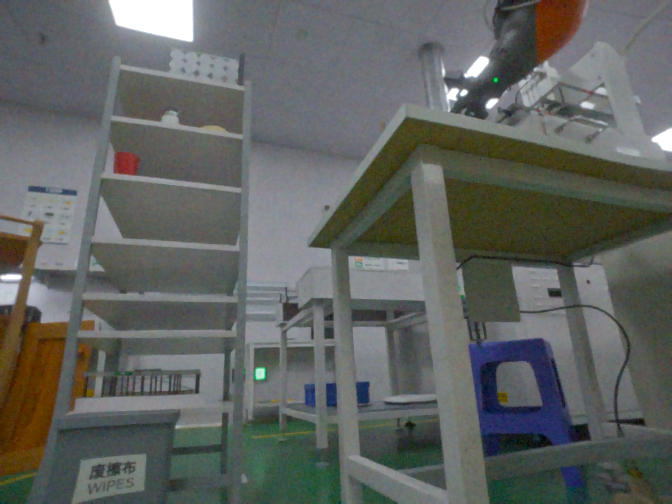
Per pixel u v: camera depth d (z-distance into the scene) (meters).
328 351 4.225
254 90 3.883
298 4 3.000
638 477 1.003
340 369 0.951
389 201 0.784
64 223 3.715
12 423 1.320
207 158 1.390
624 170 0.767
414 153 0.658
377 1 3.009
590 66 1.050
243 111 1.325
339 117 4.343
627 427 1.098
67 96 3.797
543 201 0.895
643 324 1.233
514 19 0.823
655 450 0.918
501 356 1.381
